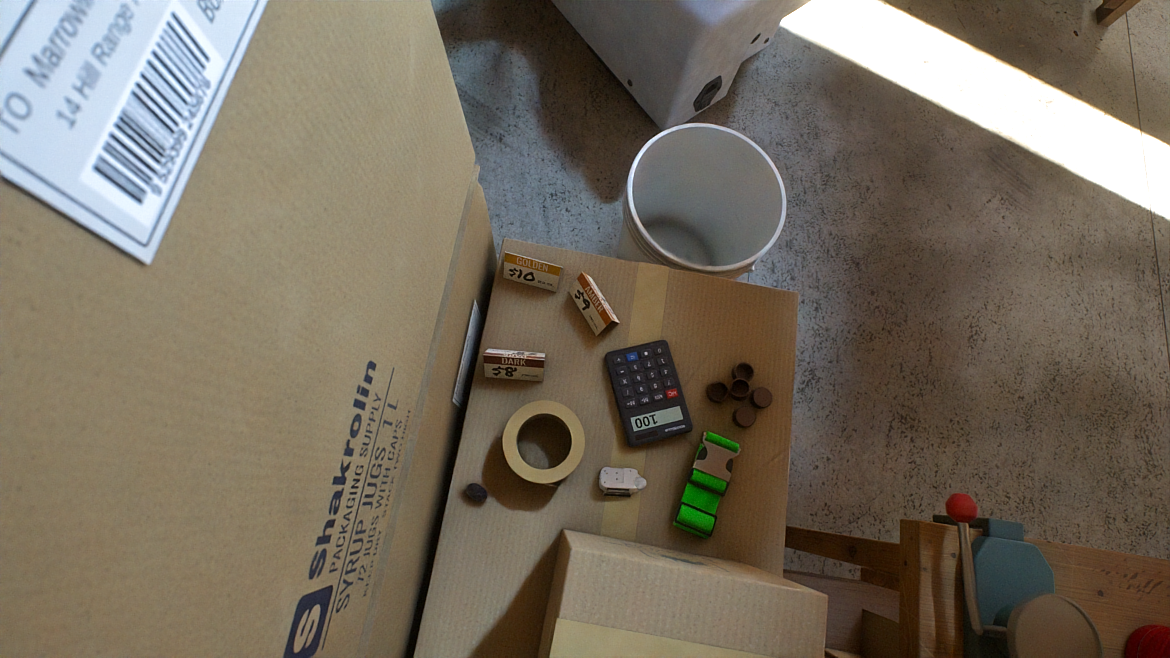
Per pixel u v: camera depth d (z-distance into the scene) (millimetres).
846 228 1448
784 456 819
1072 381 1407
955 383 1371
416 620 767
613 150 1432
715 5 1126
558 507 768
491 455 775
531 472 729
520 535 753
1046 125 1603
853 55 1592
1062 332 1439
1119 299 1483
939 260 1454
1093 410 1393
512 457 731
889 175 1503
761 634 530
